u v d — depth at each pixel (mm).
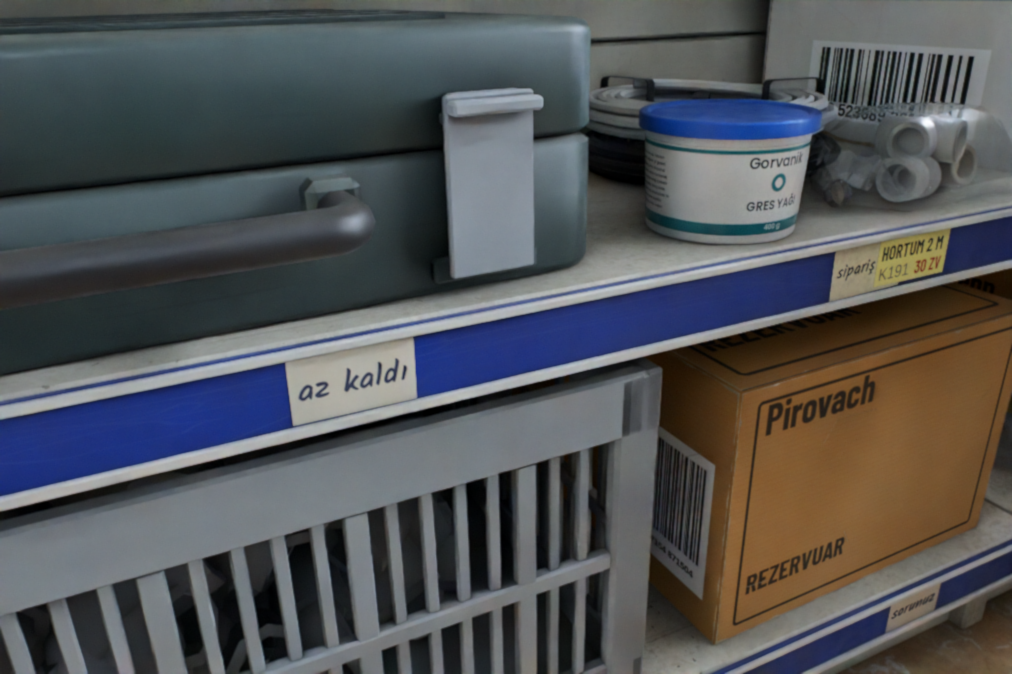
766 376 534
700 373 547
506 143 371
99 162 309
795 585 618
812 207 541
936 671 749
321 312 373
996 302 648
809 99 617
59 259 267
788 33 788
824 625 615
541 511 630
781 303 469
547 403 428
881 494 630
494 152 370
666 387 586
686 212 466
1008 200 548
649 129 466
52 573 342
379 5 668
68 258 268
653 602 640
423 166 370
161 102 312
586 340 415
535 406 426
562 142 400
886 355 570
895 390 590
